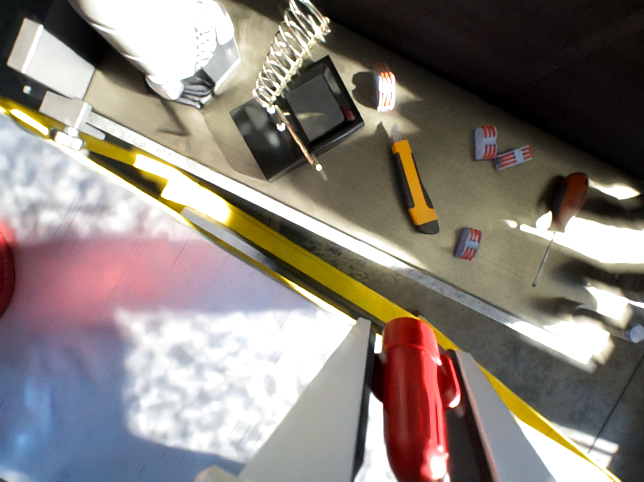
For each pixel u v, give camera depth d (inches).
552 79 8.87
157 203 13.36
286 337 12.48
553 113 10.16
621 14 6.46
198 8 7.87
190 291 12.30
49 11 8.43
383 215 11.03
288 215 11.23
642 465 46.47
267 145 10.05
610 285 10.27
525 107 10.50
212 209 34.34
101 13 6.73
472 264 11.19
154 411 12.67
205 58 9.13
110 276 12.22
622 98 8.40
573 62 8.04
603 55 7.49
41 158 11.85
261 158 10.08
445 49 9.67
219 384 12.60
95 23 7.12
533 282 10.74
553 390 45.43
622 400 45.65
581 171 10.97
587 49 7.52
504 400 22.07
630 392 45.56
